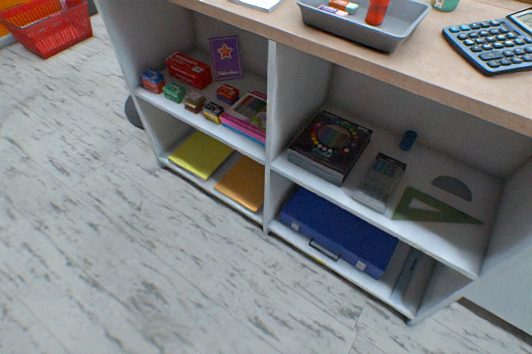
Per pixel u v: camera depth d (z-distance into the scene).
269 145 0.846
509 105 0.457
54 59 2.001
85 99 1.763
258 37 1.064
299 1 0.567
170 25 1.119
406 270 1.089
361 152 0.914
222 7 0.636
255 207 1.220
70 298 1.102
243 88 1.122
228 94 1.037
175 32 1.153
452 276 0.874
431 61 0.525
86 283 1.134
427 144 0.953
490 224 0.792
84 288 1.124
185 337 1.030
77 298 1.102
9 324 1.049
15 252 1.204
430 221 0.796
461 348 1.017
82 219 1.295
